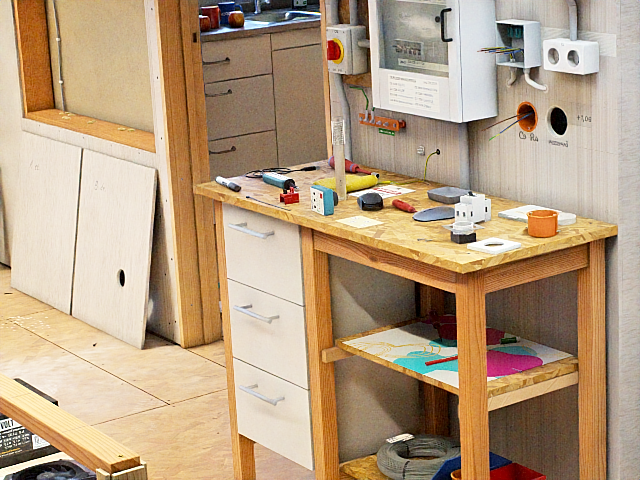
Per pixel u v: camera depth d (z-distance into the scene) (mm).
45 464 2392
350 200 3937
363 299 4038
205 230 5581
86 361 5535
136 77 5837
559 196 3711
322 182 4073
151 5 5360
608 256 3612
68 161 6072
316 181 4080
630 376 3678
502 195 3879
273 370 4111
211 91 7171
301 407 4031
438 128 4038
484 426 3483
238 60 7223
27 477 2353
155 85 5440
